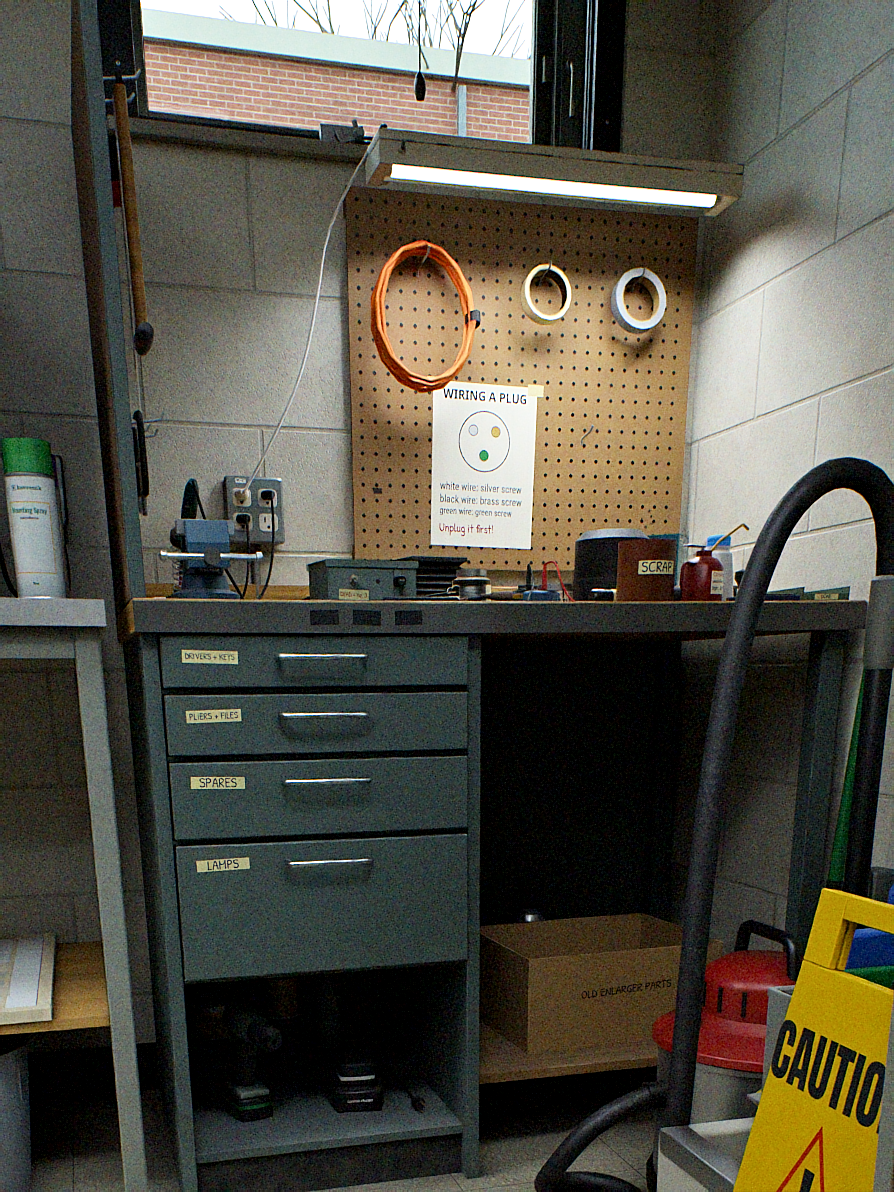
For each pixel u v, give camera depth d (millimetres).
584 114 2218
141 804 2067
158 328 2073
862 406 1879
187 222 2044
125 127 1541
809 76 1950
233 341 2110
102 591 2160
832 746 1965
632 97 2181
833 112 1899
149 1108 2333
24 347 2028
